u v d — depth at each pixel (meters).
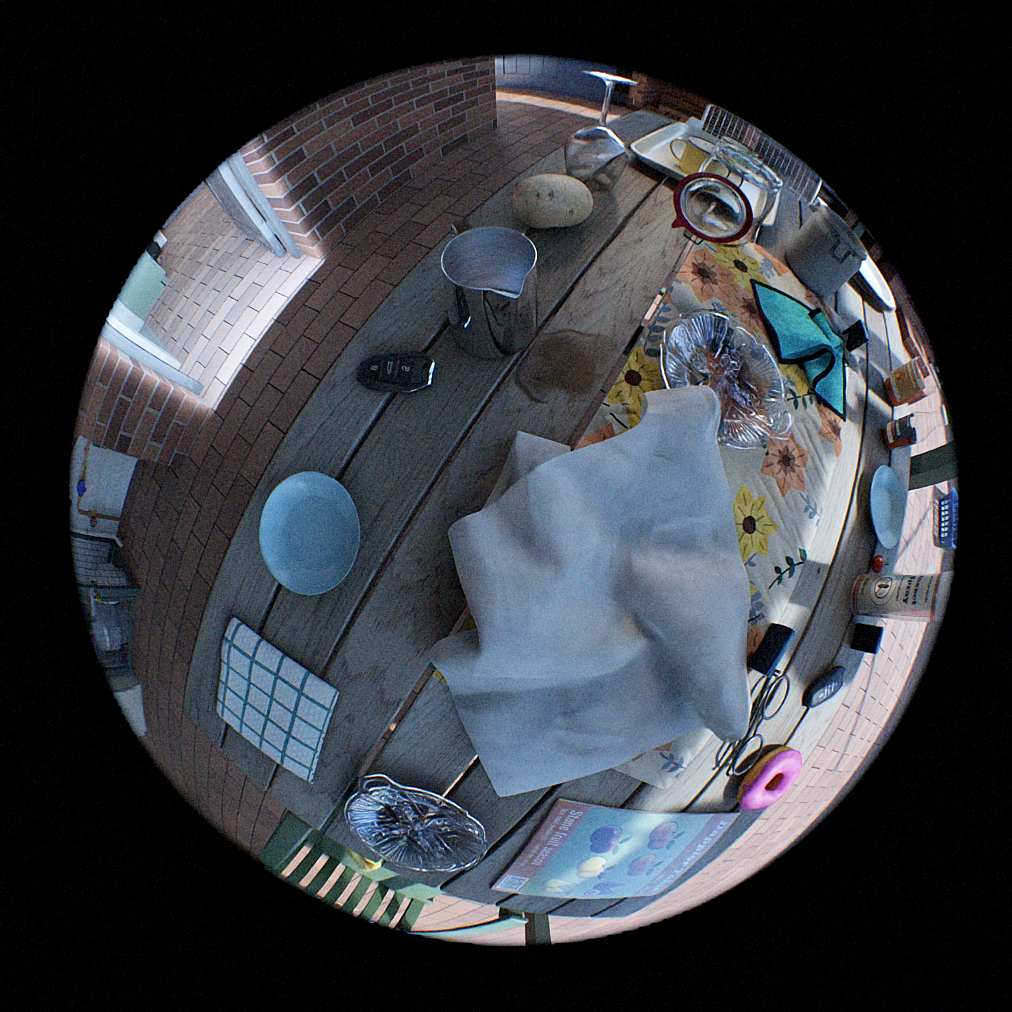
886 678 0.973
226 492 1.085
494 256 0.301
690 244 1.212
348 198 1.062
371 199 1.172
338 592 0.327
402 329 0.359
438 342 0.357
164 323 1.198
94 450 0.738
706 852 0.280
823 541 0.333
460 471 0.341
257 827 0.889
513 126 1.337
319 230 1.072
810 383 0.355
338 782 0.300
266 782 0.295
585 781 0.304
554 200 0.317
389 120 0.820
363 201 1.144
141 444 0.820
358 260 1.194
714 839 0.279
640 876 0.274
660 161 0.402
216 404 1.126
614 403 0.348
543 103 1.404
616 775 0.305
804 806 0.892
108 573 0.876
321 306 1.169
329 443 0.344
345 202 1.067
